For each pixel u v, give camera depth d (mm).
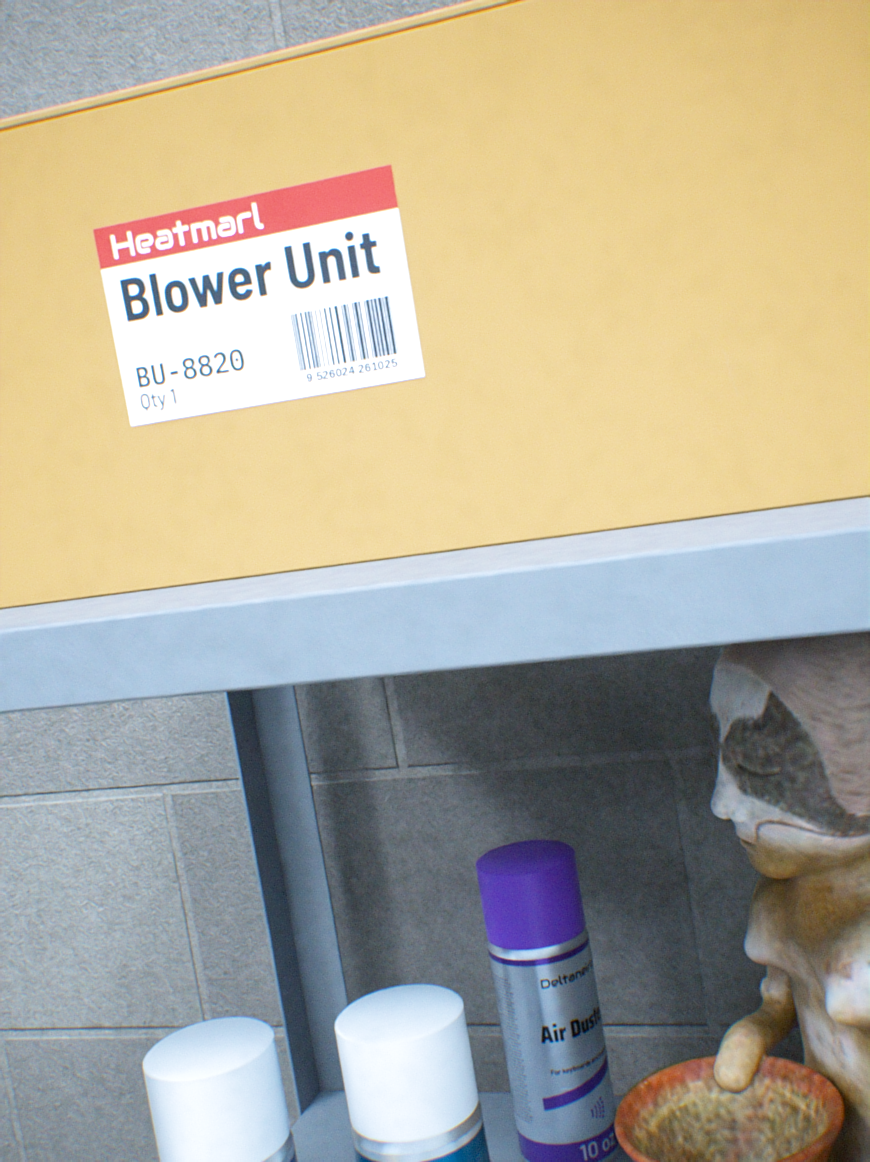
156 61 1004
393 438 550
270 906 1014
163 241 564
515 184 520
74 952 1163
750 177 496
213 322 564
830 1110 703
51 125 570
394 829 1049
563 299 522
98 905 1147
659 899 991
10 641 532
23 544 607
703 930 984
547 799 1005
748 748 677
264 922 1099
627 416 523
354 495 559
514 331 529
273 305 555
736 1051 752
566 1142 883
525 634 466
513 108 516
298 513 568
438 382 541
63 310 583
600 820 995
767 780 670
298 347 555
